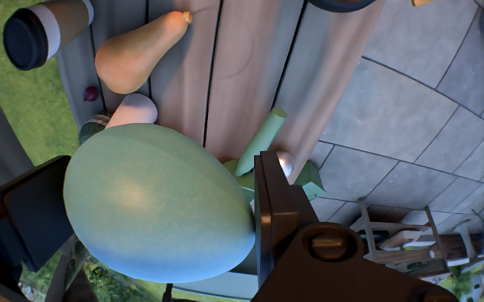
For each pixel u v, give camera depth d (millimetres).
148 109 282
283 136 322
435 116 1128
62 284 329
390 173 1546
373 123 1243
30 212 52
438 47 831
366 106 1168
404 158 1418
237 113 302
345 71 240
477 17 634
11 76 1249
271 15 207
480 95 938
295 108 286
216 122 316
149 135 67
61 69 262
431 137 1248
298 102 279
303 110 287
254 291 1238
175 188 59
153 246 55
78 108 316
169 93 287
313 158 1507
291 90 268
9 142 203
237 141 338
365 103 1155
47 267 3215
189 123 322
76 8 170
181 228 57
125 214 52
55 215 64
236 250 69
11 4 813
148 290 9350
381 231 1768
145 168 58
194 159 69
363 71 1023
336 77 248
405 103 1108
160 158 62
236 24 217
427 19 752
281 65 247
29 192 52
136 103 271
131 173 56
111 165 56
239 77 263
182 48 241
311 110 286
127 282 7458
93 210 52
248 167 305
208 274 67
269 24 214
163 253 56
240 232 70
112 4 200
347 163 1512
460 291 7426
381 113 1184
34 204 54
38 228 54
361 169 1544
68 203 56
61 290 319
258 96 280
